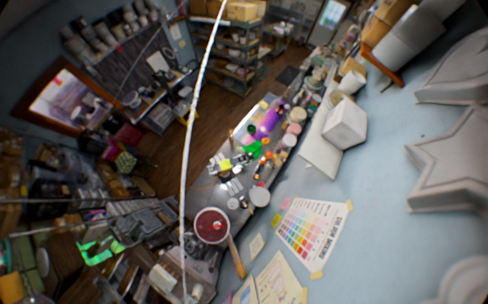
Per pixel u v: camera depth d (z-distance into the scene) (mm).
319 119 551
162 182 2081
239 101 2678
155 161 2198
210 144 2339
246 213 1149
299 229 467
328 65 1864
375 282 116
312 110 1511
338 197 378
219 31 1539
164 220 1491
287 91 1600
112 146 1406
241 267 578
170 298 504
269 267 441
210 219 968
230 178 1205
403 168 187
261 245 666
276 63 3236
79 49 526
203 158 2251
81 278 296
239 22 1133
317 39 3326
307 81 1540
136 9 773
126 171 1508
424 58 170
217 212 989
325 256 263
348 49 1420
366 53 274
